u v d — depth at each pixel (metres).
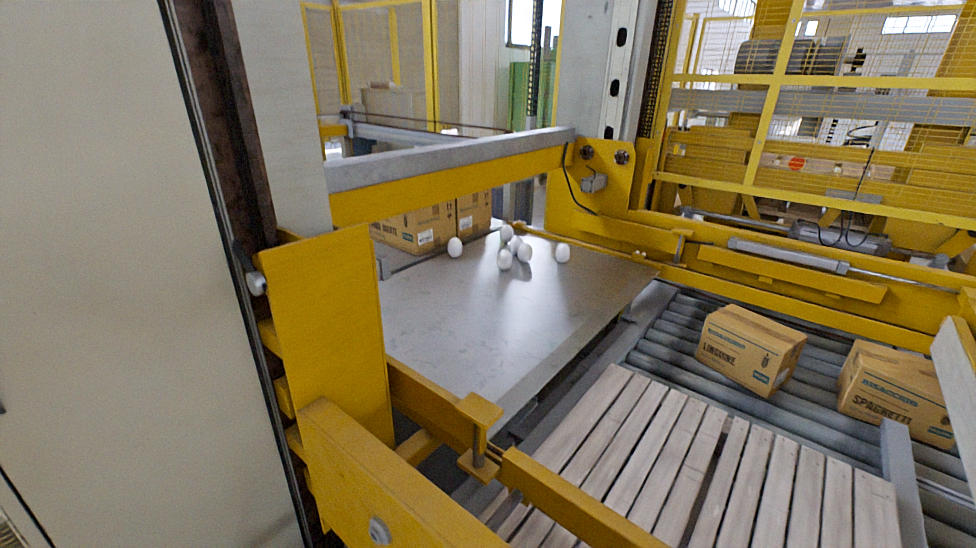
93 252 0.588
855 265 1.633
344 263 0.817
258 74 0.706
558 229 2.436
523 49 7.338
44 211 0.539
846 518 1.017
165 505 0.765
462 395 1.188
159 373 0.696
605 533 0.719
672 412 1.327
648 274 1.958
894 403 1.419
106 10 0.532
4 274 0.527
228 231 0.739
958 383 1.118
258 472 0.901
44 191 0.534
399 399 1.071
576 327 1.523
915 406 1.388
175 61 0.635
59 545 0.653
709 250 1.906
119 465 0.688
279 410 0.920
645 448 1.196
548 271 1.953
